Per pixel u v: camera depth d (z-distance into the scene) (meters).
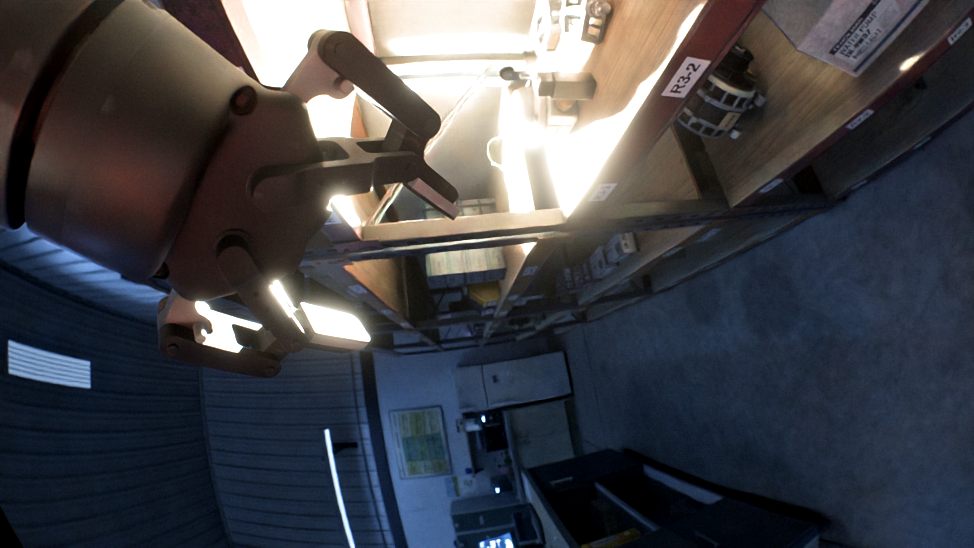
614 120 0.418
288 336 0.123
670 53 0.289
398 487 3.695
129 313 2.145
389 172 0.128
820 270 1.029
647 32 0.317
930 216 0.595
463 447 4.094
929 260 0.604
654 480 2.027
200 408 3.259
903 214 0.689
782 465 1.127
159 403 2.429
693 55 0.286
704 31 0.257
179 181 0.053
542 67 0.680
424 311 2.596
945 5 0.186
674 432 2.010
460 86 0.919
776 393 1.224
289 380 3.881
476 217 0.619
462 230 0.605
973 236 0.453
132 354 2.177
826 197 0.871
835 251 0.961
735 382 1.487
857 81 0.387
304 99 0.094
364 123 0.915
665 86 0.327
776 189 1.074
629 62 0.362
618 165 0.473
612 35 0.388
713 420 1.637
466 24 0.726
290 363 3.959
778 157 0.592
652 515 1.569
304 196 0.100
